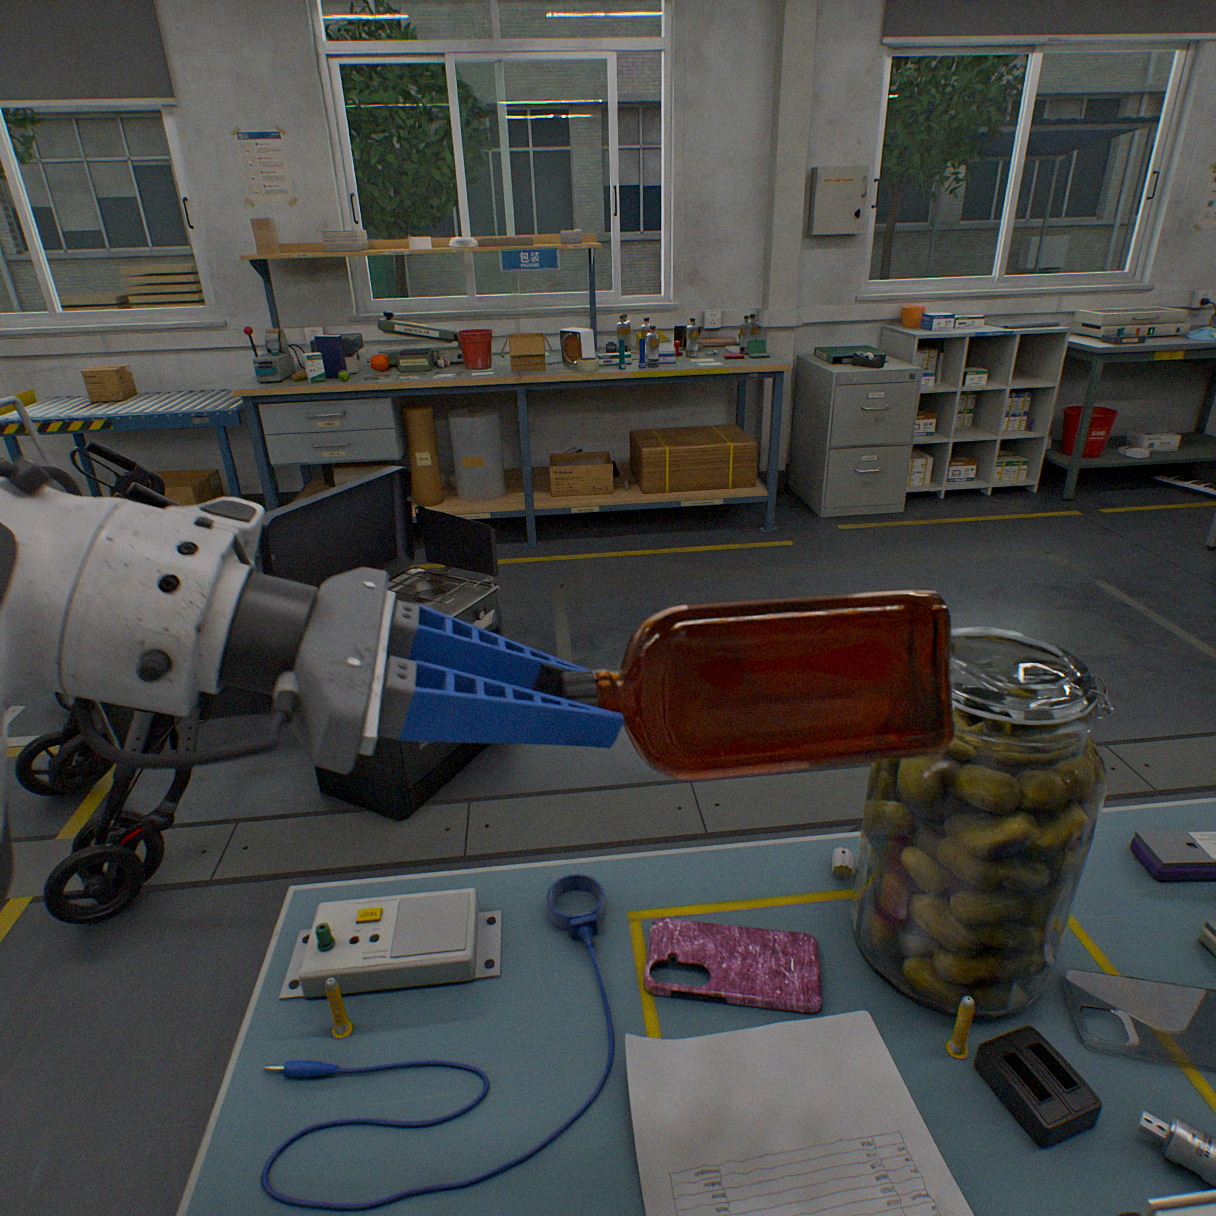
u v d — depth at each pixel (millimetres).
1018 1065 611
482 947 746
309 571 2081
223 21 3423
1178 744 2271
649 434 4022
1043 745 560
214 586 335
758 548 3705
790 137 3728
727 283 4089
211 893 1863
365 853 1966
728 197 3918
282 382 3456
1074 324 4222
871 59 3731
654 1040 651
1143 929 746
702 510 4208
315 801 2153
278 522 1943
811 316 4178
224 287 3859
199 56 3466
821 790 2133
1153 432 4363
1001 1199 546
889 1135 585
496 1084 629
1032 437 4188
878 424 3883
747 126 3796
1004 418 4231
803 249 4056
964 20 3688
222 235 3764
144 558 323
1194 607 3041
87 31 3377
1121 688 2545
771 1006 679
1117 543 3638
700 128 3780
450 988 709
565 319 4058
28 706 2631
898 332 4070
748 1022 671
